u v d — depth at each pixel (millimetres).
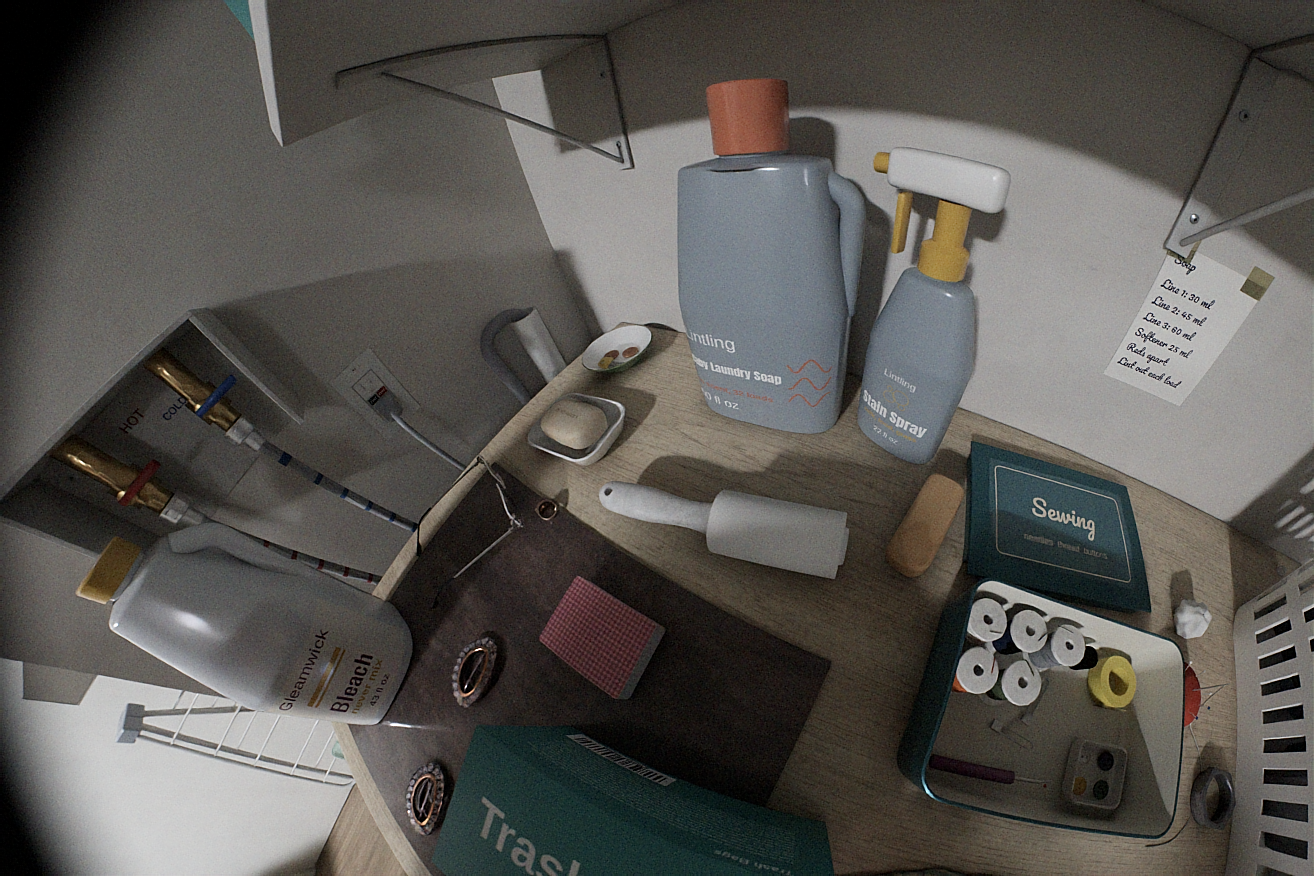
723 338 282
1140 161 125
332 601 142
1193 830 103
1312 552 191
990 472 307
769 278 228
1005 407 350
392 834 106
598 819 99
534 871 78
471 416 419
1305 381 126
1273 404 159
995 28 108
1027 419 346
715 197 193
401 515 337
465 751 166
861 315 349
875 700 213
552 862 83
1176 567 244
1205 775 121
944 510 263
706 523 259
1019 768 170
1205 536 259
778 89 142
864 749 193
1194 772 131
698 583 267
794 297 236
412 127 170
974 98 152
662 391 405
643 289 447
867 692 216
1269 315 125
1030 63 116
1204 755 136
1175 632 207
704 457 342
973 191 149
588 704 205
